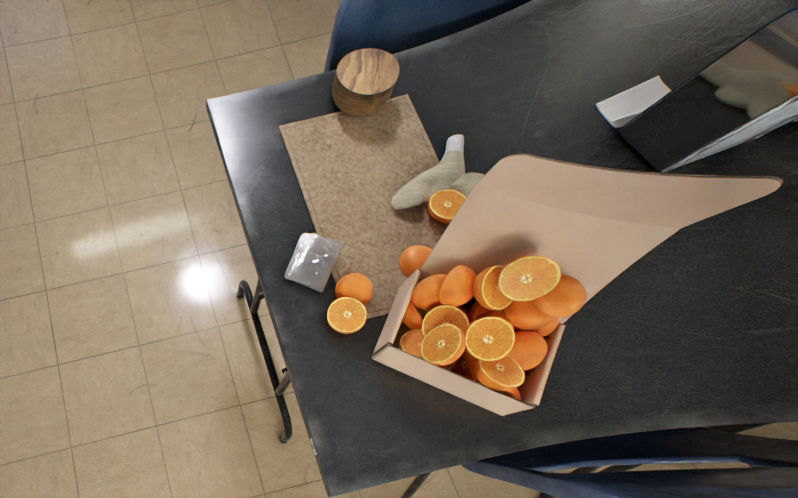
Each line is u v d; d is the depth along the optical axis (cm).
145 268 179.9
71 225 186.3
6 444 161.0
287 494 153.6
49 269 180.7
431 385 88.0
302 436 159.1
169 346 170.1
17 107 204.4
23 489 156.3
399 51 121.1
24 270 180.9
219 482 155.3
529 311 78.3
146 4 219.9
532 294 75.5
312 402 87.8
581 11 111.2
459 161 99.9
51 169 194.5
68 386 166.5
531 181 72.4
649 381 87.6
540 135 103.6
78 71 209.6
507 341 77.0
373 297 93.4
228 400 163.5
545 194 73.7
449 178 99.4
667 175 67.2
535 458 107.4
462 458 84.1
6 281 179.6
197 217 186.0
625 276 93.6
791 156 98.7
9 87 207.7
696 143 94.8
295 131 105.9
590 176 69.0
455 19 118.2
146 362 168.5
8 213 188.7
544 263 73.3
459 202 95.5
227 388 164.8
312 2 217.1
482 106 106.5
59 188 191.6
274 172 103.3
